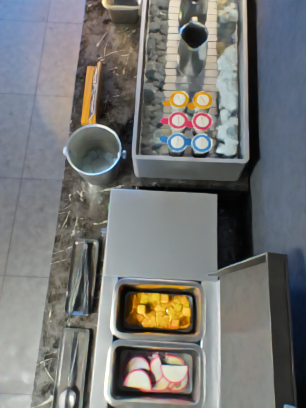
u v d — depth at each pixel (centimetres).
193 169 124.1
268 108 114.0
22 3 288.9
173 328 112.9
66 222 142.4
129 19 168.2
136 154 123.1
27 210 238.7
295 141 88.8
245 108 124.0
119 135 153.7
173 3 149.9
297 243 84.2
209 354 106.1
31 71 270.5
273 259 77.6
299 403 79.6
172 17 147.9
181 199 120.2
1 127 256.8
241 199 145.7
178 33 145.8
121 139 153.2
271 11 117.0
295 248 85.3
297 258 83.8
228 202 144.7
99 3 174.2
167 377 107.3
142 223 117.8
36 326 217.3
